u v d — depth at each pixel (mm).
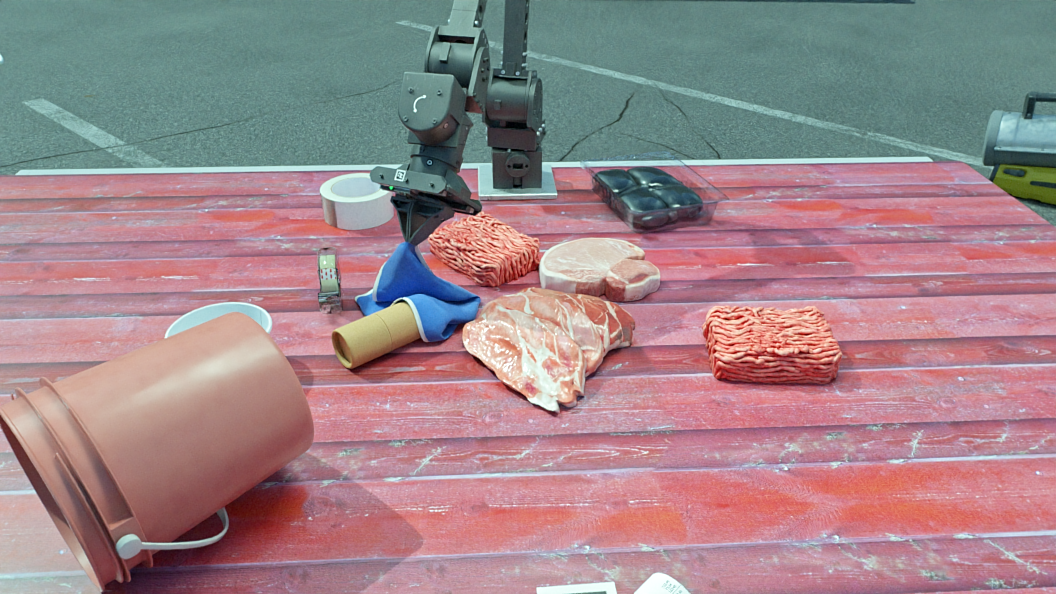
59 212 1270
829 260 1152
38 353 939
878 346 966
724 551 694
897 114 4327
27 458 678
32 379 896
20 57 5186
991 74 5022
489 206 1302
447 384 894
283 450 683
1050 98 3213
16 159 3668
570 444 811
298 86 4684
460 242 1111
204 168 1439
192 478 618
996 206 1318
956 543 704
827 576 672
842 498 749
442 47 942
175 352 649
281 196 1330
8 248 1164
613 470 779
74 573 669
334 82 4759
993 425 841
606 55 5346
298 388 678
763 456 798
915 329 998
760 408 862
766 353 887
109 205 1294
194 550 690
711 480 768
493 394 880
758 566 680
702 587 661
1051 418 852
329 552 690
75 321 999
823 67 5132
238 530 710
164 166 3610
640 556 689
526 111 1241
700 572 675
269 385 662
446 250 1113
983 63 5247
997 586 665
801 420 846
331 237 1202
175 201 1309
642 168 1357
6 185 1360
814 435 825
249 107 4343
